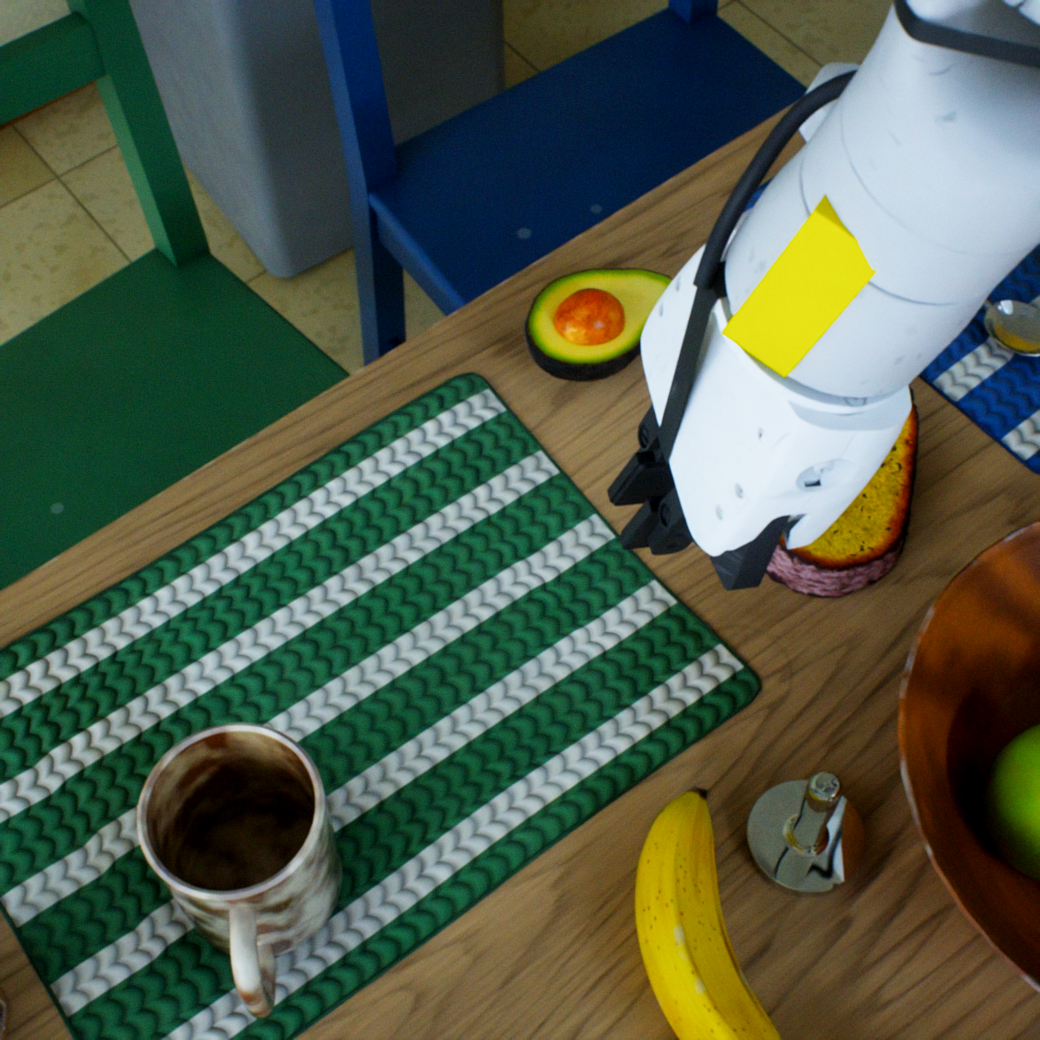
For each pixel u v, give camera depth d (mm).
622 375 931
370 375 934
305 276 1954
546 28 2182
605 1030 732
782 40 2162
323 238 1915
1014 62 373
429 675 827
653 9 2199
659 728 809
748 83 1475
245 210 1883
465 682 825
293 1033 732
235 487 894
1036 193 408
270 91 1691
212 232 1995
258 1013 688
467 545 869
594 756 801
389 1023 735
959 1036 728
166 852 718
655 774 798
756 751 804
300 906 707
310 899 712
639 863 751
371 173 1398
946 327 465
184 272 1365
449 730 810
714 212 997
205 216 2009
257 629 843
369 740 808
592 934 756
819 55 2145
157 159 1281
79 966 749
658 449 631
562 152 1432
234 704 820
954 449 899
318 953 751
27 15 2014
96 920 761
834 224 439
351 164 1409
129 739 811
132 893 768
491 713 815
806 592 849
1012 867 759
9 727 815
